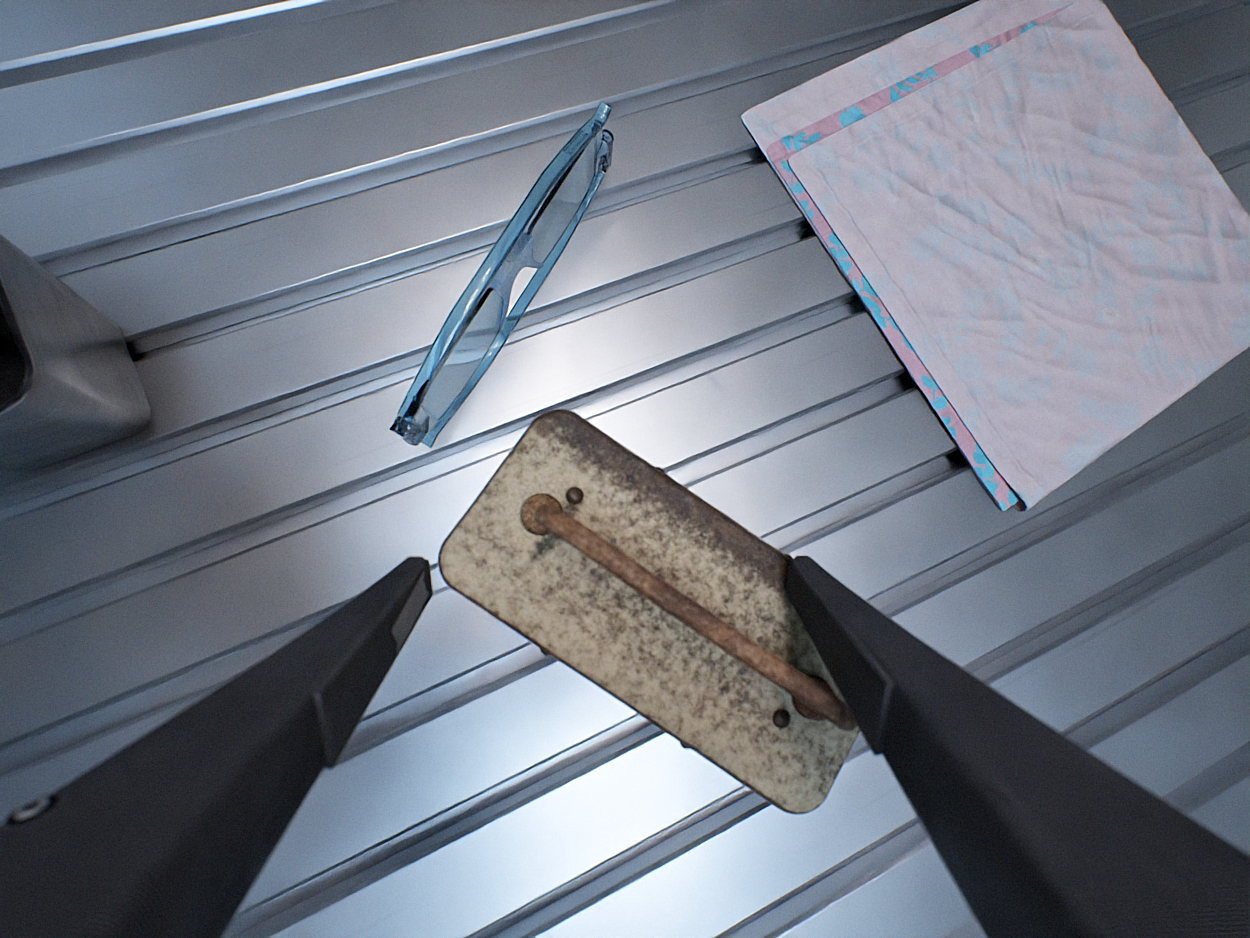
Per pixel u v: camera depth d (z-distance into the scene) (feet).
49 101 0.670
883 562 0.710
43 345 0.488
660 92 0.791
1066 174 0.826
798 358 0.740
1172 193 0.846
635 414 0.700
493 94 0.745
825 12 0.836
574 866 0.609
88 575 0.595
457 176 0.720
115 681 0.583
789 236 0.812
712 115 0.783
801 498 0.710
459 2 0.761
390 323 0.679
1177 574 0.765
